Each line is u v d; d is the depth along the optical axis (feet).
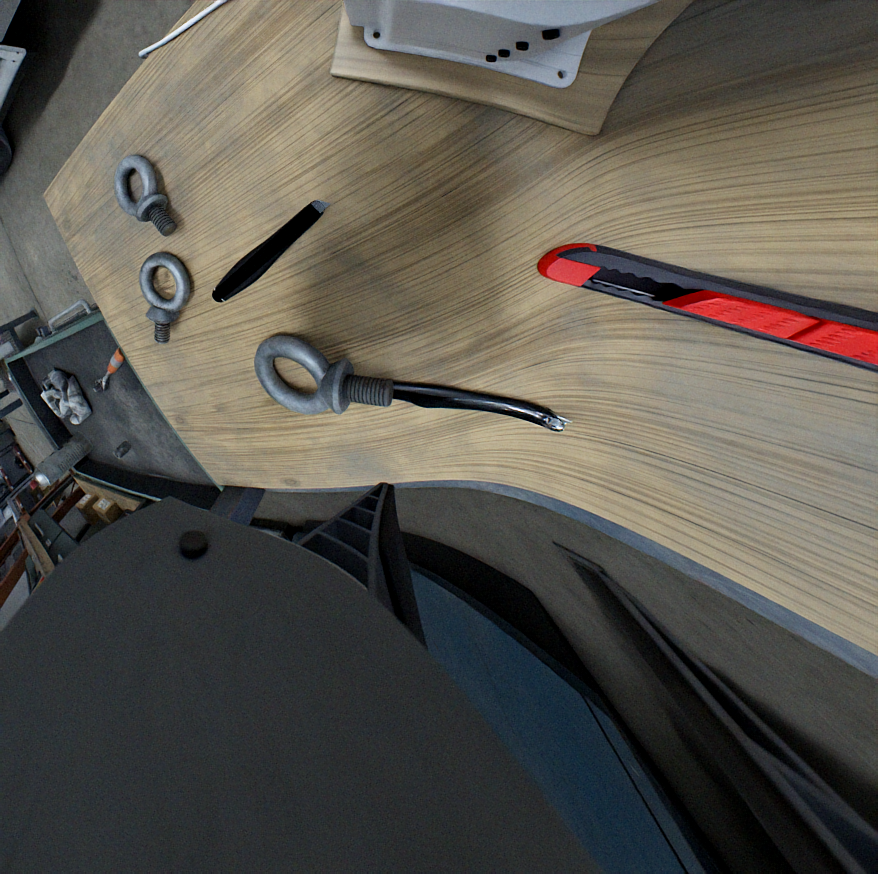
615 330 0.397
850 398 0.342
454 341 0.565
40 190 6.728
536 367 0.464
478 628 2.585
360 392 0.589
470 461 0.544
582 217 0.408
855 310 0.319
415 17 0.370
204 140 0.829
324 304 0.717
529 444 0.479
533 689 2.406
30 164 6.829
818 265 0.328
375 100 0.601
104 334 1.676
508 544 2.685
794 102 0.316
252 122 0.750
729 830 2.449
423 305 0.598
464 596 2.725
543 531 2.510
